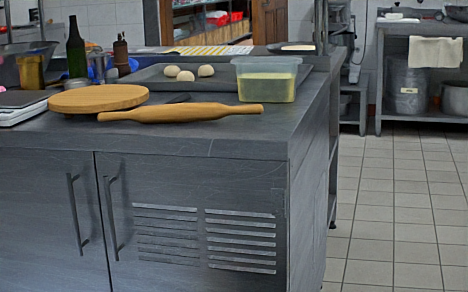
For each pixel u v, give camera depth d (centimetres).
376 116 396.0
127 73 168.7
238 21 981.7
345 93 463.0
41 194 124.5
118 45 165.7
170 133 109.8
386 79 405.5
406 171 329.6
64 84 149.6
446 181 311.0
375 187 306.7
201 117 115.4
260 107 115.2
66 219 124.8
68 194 122.4
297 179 118.8
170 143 108.4
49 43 190.2
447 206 277.0
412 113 396.0
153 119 116.0
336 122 242.0
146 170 115.1
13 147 122.6
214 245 116.5
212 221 114.6
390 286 207.3
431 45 366.8
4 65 162.8
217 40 875.5
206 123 116.3
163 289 123.8
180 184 114.0
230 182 111.0
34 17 475.4
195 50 232.9
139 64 189.9
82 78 156.6
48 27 478.7
